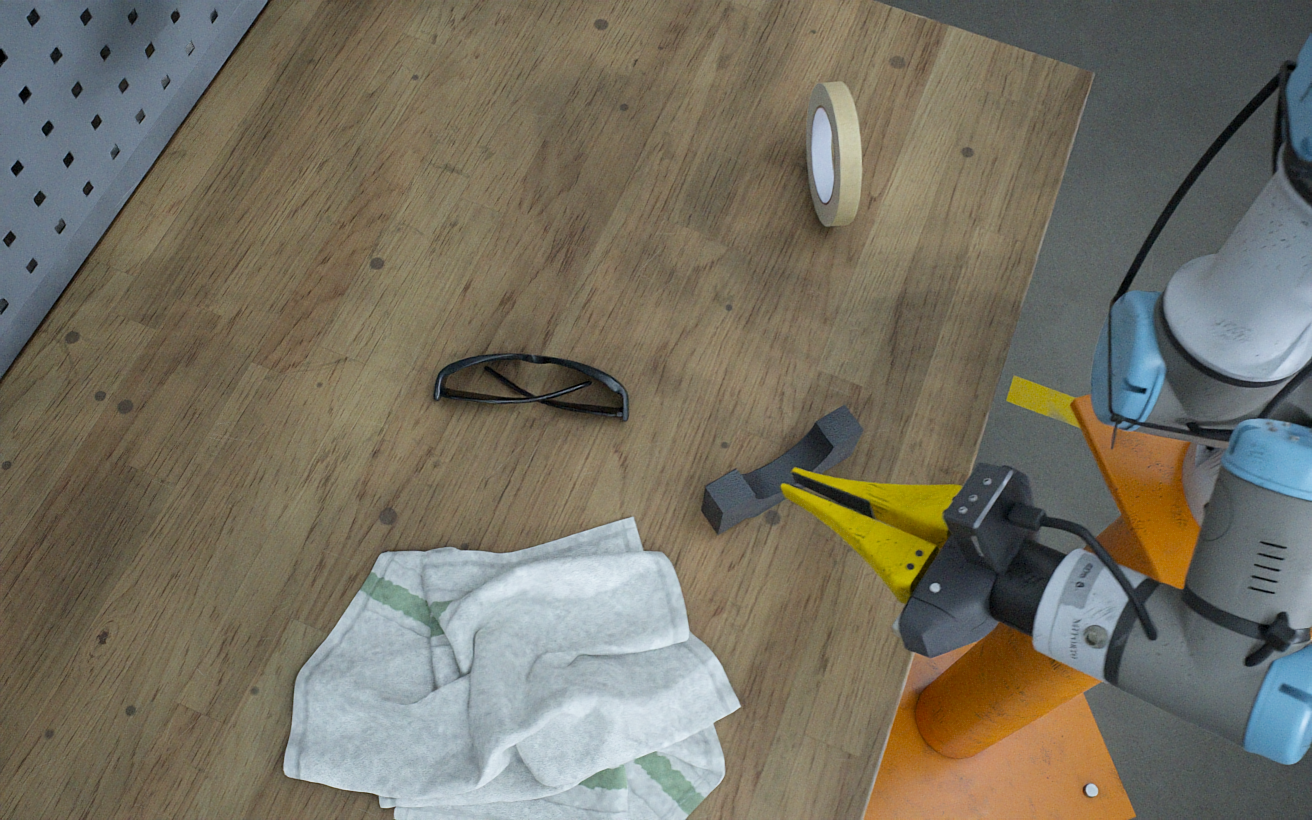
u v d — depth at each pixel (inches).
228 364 38.35
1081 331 80.44
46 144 35.21
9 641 34.49
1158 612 25.21
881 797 67.12
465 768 32.36
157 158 41.52
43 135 34.95
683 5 45.11
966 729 62.21
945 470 37.61
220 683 34.19
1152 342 29.47
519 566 34.24
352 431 37.52
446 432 37.61
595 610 35.23
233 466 36.92
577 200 41.34
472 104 42.90
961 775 67.75
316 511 36.40
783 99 43.42
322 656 34.23
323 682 33.42
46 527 35.93
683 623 34.57
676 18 44.83
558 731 32.20
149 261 39.82
